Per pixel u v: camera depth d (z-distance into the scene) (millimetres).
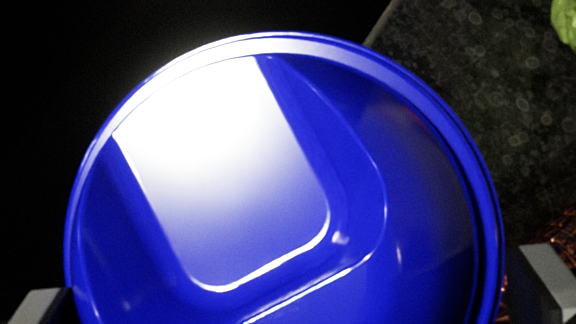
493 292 201
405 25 640
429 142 191
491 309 201
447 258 183
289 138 198
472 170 202
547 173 626
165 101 201
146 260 197
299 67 191
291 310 176
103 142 211
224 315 193
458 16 650
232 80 199
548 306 169
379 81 200
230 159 199
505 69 645
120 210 198
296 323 176
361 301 174
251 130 199
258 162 199
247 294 198
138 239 198
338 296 175
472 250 193
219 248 200
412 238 177
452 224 186
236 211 199
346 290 175
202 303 199
